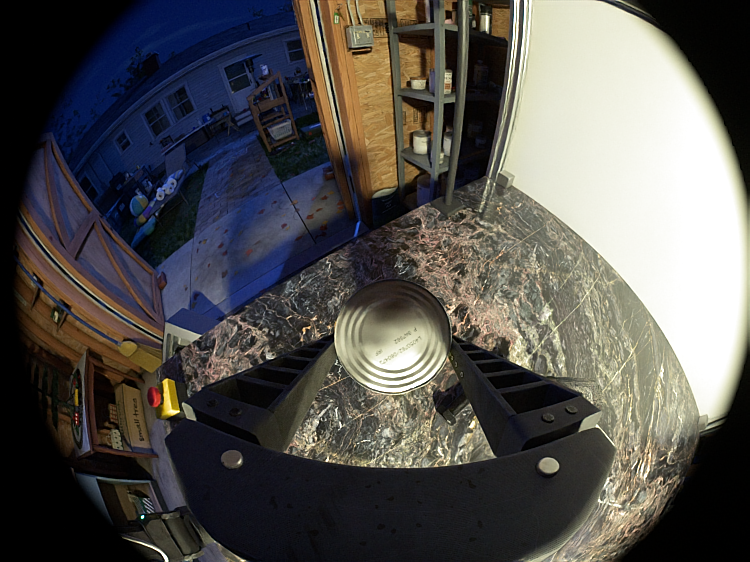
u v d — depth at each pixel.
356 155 1.064
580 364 0.262
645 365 0.210
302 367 0.100
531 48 0.231
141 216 2.019
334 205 1.738
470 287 0.374
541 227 0.445
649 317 0.262
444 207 0.482
